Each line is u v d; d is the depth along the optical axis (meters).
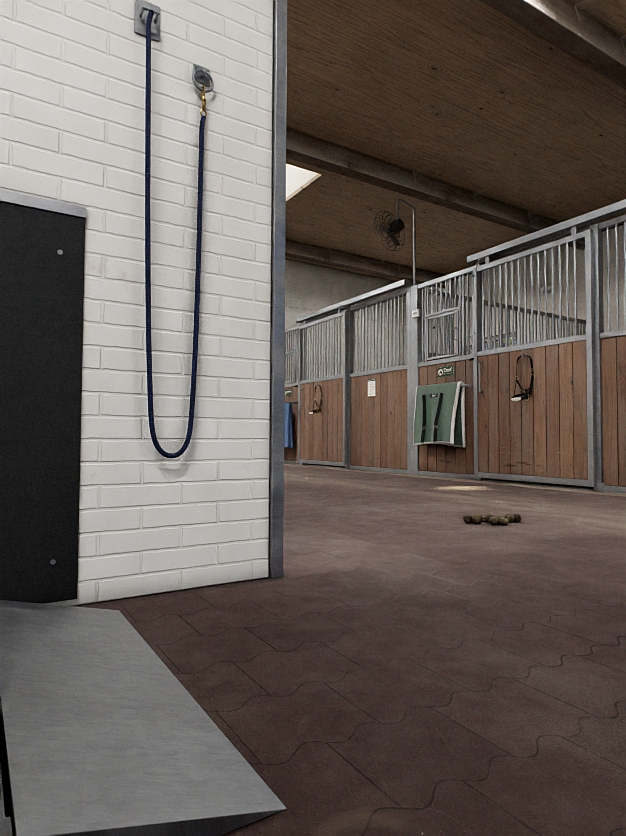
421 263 9.978
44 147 1.392
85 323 1.432
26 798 0.555
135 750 0.698
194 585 1.566
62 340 1.394
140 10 1.526
